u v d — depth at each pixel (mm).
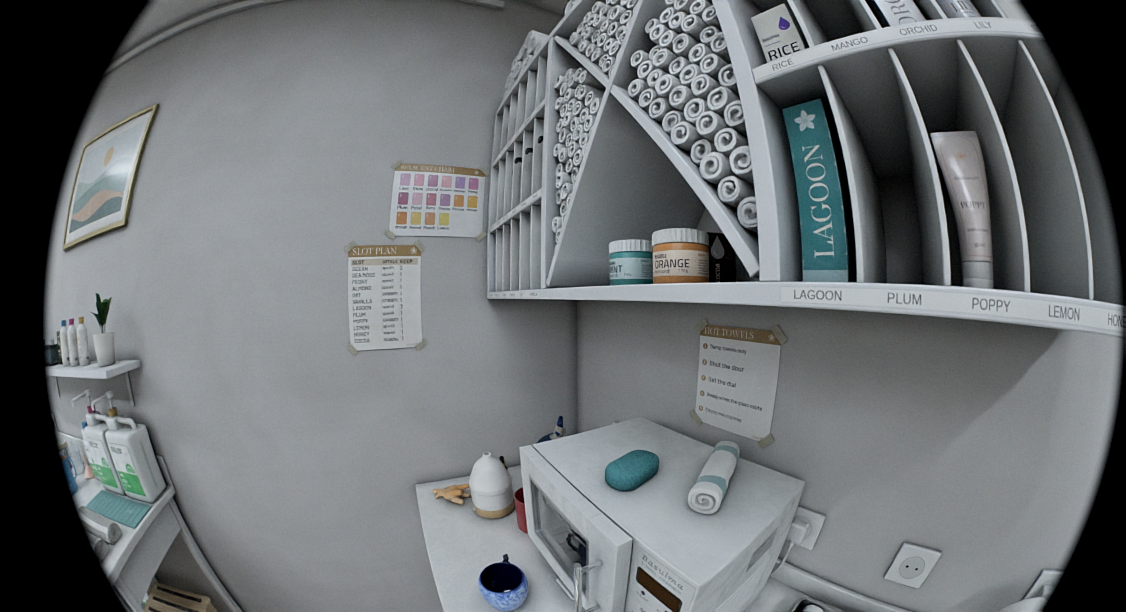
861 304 148
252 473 493
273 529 505
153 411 255
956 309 90
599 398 969
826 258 190
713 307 601
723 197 253
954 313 91
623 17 329
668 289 300
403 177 726
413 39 647
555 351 1029
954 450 194
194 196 342
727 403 573
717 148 250
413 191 748
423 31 656
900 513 250
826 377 401
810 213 197
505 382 943
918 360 266
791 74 161
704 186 258
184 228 336
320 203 607
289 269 578
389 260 735
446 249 819
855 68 123
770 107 202
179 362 352
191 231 357
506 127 791
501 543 594
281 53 399
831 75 143
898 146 195
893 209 278
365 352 715
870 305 143
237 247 472
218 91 290
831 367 394
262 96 413
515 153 691
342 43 518
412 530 782
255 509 478
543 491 462
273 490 531
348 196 650
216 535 345
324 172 598
